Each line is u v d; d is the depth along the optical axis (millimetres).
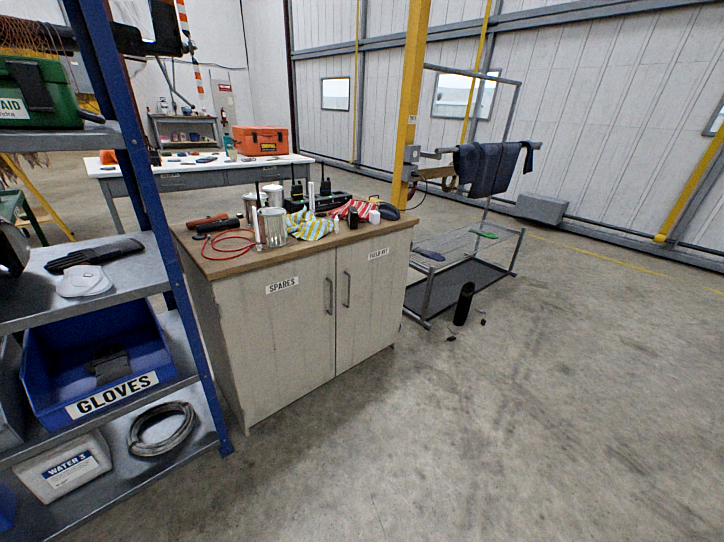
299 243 1192
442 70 1886
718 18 2867
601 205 3934
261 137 2983
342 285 1404
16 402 901
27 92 637
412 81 1452
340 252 1309
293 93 8379
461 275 2969
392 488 1276
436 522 1179
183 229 1260
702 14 2928
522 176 4557
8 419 826
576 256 3531
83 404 913
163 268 966
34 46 3398
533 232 4195
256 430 1471
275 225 1108
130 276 914
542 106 4112
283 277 1167
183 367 1128
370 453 1400
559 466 1392
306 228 1225
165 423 1355
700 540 1174
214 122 9501
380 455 1394
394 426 1525
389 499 1240
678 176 3346
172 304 1422
